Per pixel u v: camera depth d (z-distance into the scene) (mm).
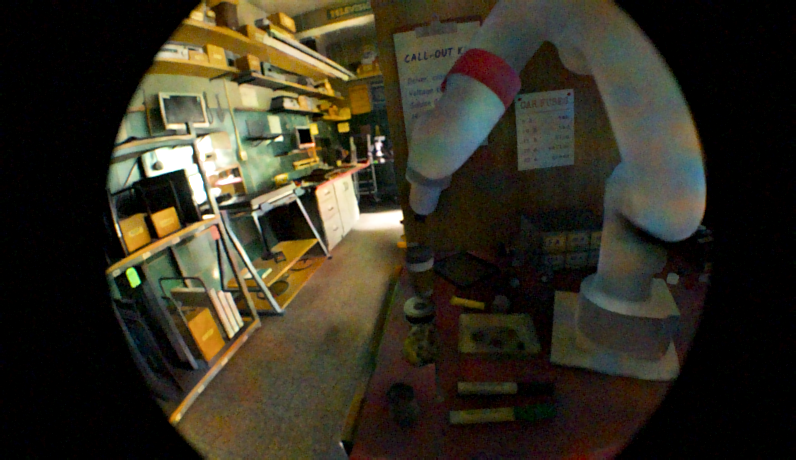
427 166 353
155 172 1718
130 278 1039
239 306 2182
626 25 182
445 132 326
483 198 739
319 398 1315
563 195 709
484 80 290
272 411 1252
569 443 271
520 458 269
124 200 1462
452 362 421
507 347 430
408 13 600
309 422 1186
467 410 339
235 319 1822
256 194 2239
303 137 3728
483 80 291
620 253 343
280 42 2503
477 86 295
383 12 605
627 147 228
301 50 2807
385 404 364
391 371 420
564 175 690
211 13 1876
